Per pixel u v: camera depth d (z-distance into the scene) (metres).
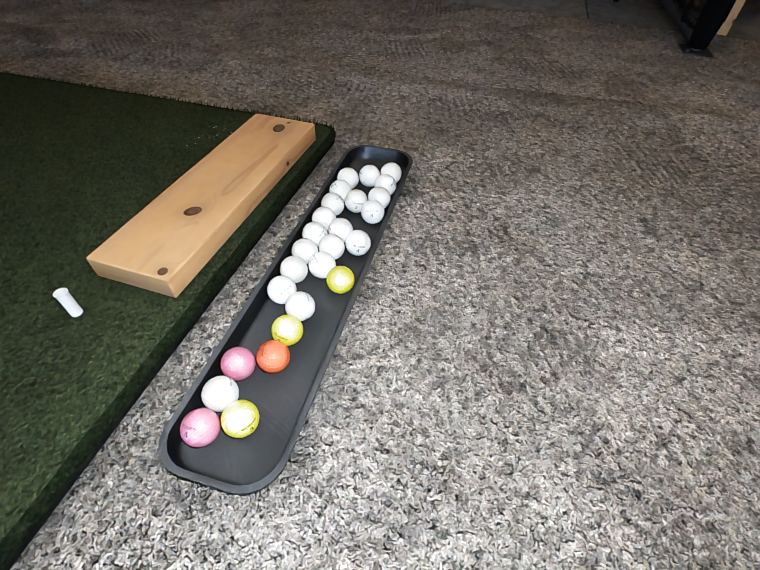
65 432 0.453
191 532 0.415
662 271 0.694
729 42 1.569
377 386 0.534
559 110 1.092
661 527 0.430
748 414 0.520
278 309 0.610
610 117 1.071
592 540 0.421
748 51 1.511
